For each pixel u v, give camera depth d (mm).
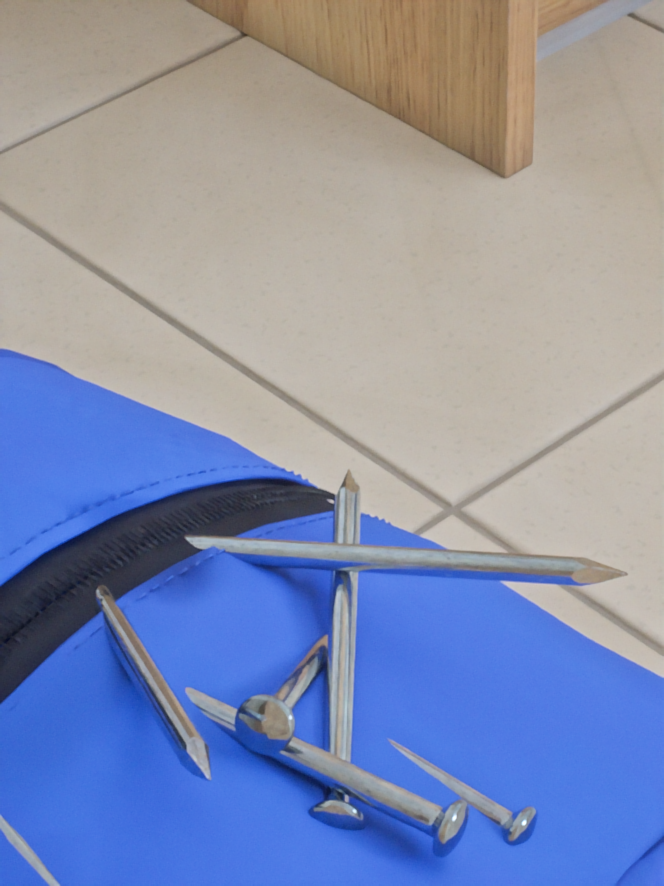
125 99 1258
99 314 1123
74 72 1279
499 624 413
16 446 398
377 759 362
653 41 1290
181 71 1278
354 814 348
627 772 385
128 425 424
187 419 1065
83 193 1196
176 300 1130
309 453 1047
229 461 427
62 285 1140
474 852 354
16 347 1106
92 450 405
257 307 1125
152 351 1102
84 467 398
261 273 1144
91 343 1107
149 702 344
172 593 374
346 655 372
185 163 1214
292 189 1195
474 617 411
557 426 1057
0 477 386
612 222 1169
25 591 368
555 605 974
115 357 1099
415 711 376
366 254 1154
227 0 1301
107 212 1184
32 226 1180
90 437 411
